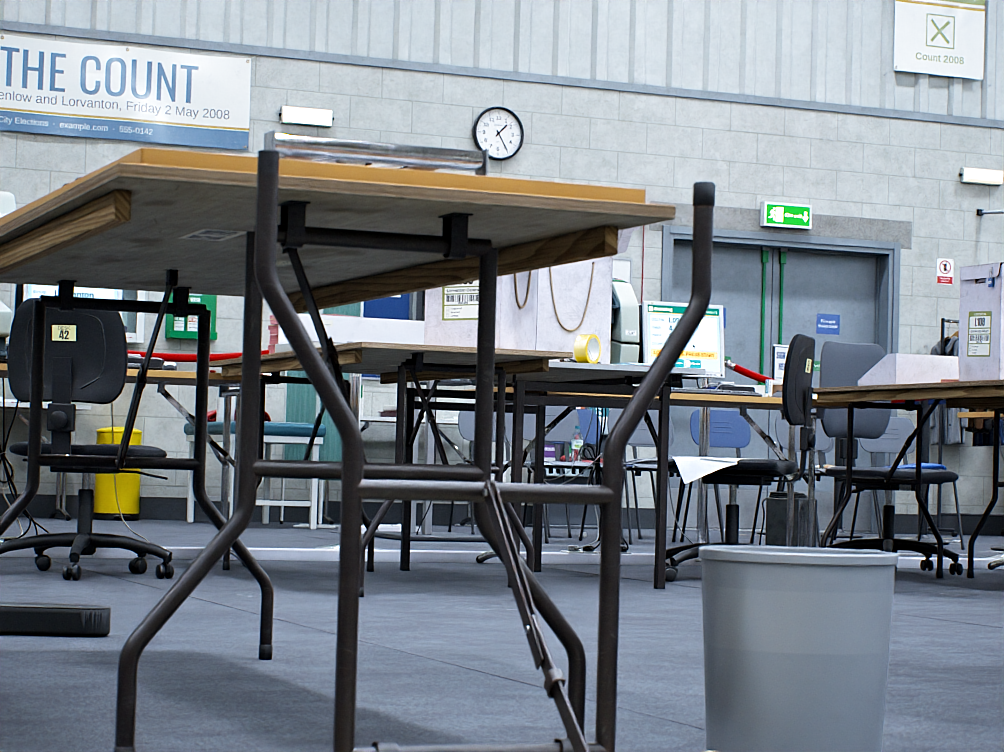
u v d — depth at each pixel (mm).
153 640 4941
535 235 3300
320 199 2929
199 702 3702
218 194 2906
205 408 4503
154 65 14875
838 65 16884
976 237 17249
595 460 9760
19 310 7361
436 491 2637
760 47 16641
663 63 16338
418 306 12562
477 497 2657
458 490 2647
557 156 15959
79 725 3337
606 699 2708
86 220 3042
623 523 16067
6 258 3634
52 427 7302
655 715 3705
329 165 2888
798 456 16794
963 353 8189
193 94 14963
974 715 3853
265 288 2573
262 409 8288
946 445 17095
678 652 5030
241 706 3660
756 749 2938
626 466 13009
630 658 4830
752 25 16581
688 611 6550
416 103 15573
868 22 16993
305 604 6359
